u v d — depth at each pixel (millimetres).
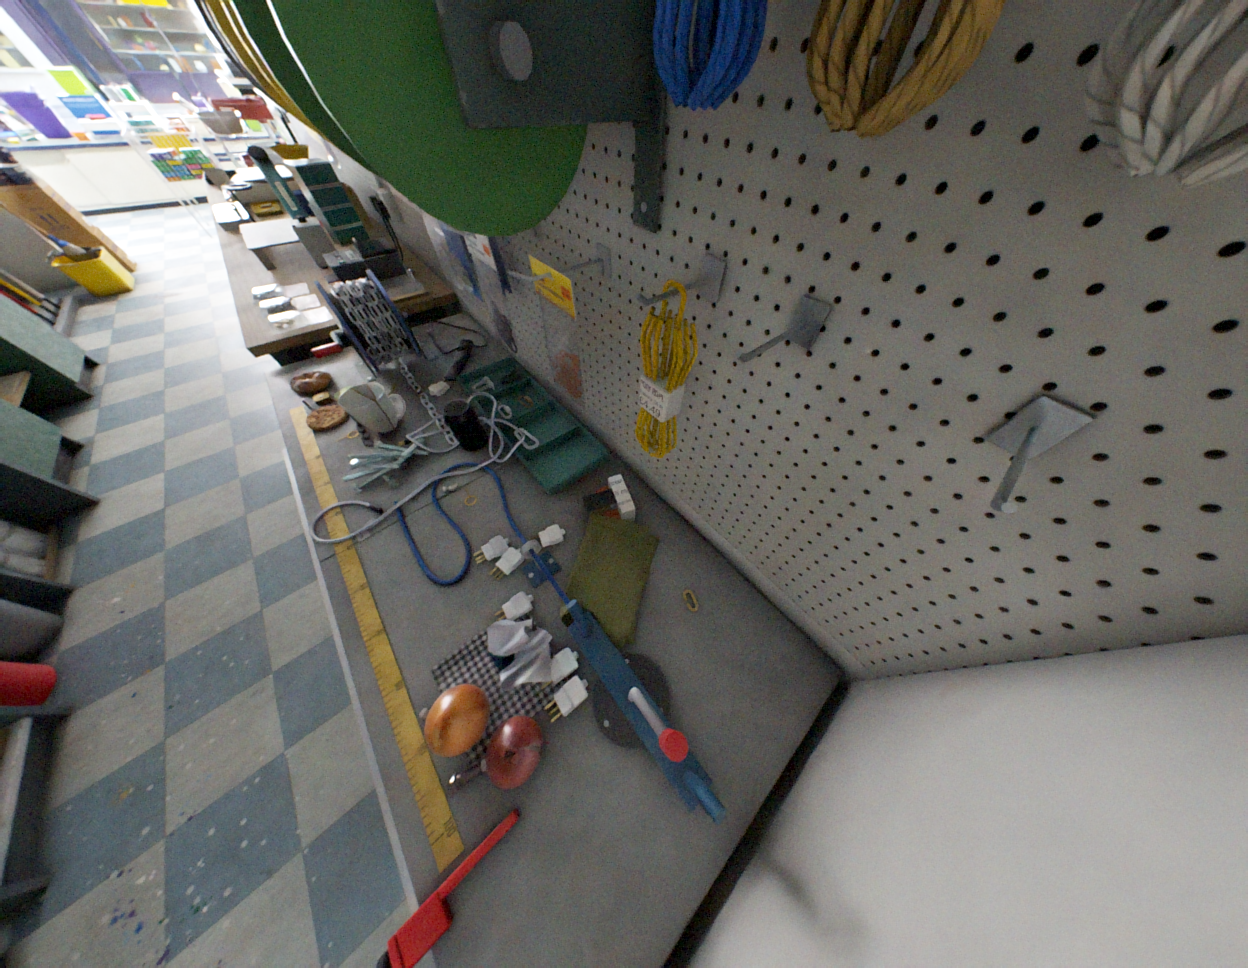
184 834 943
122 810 967
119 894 873
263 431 1903
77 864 902
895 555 347
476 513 668
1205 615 202
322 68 207
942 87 142
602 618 548
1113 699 223
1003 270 194
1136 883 158
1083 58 146
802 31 206
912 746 329
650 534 654
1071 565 239
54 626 1232
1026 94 160
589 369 670
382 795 422
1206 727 178
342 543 615
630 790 426
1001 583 281
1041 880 185
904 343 248
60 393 1938
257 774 1025
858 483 337
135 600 1319
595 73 254
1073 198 165
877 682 466
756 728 470
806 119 226
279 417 812
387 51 219
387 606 552
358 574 581
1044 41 150
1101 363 184
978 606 307
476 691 437
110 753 1041
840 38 147
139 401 2013
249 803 986
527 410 856
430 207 282
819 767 425
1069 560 239
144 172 3907
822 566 440
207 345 2395
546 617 551
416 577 583
